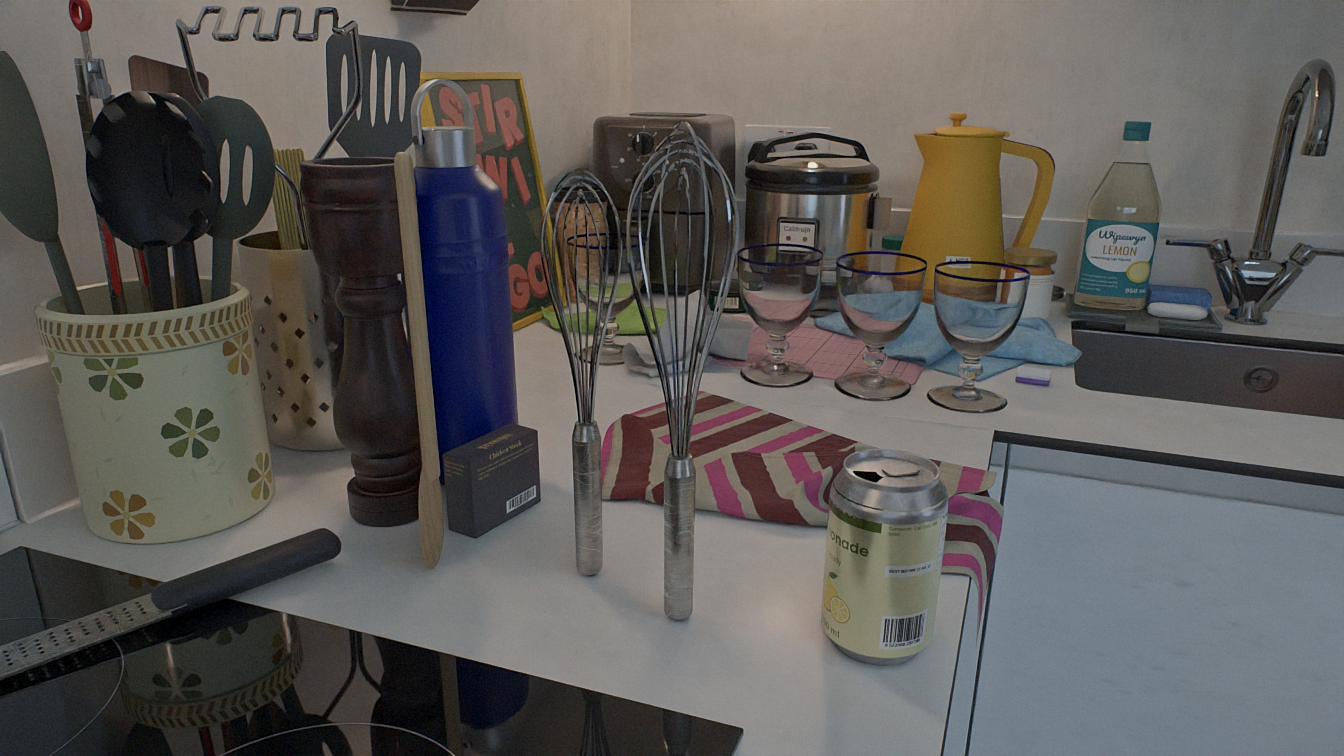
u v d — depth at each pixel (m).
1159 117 1.357
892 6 1.435
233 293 0.709
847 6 1.457
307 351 0.795
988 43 1.405
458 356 0.709
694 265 1.382
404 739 0.468
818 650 0.553
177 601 0.561
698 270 1.387
